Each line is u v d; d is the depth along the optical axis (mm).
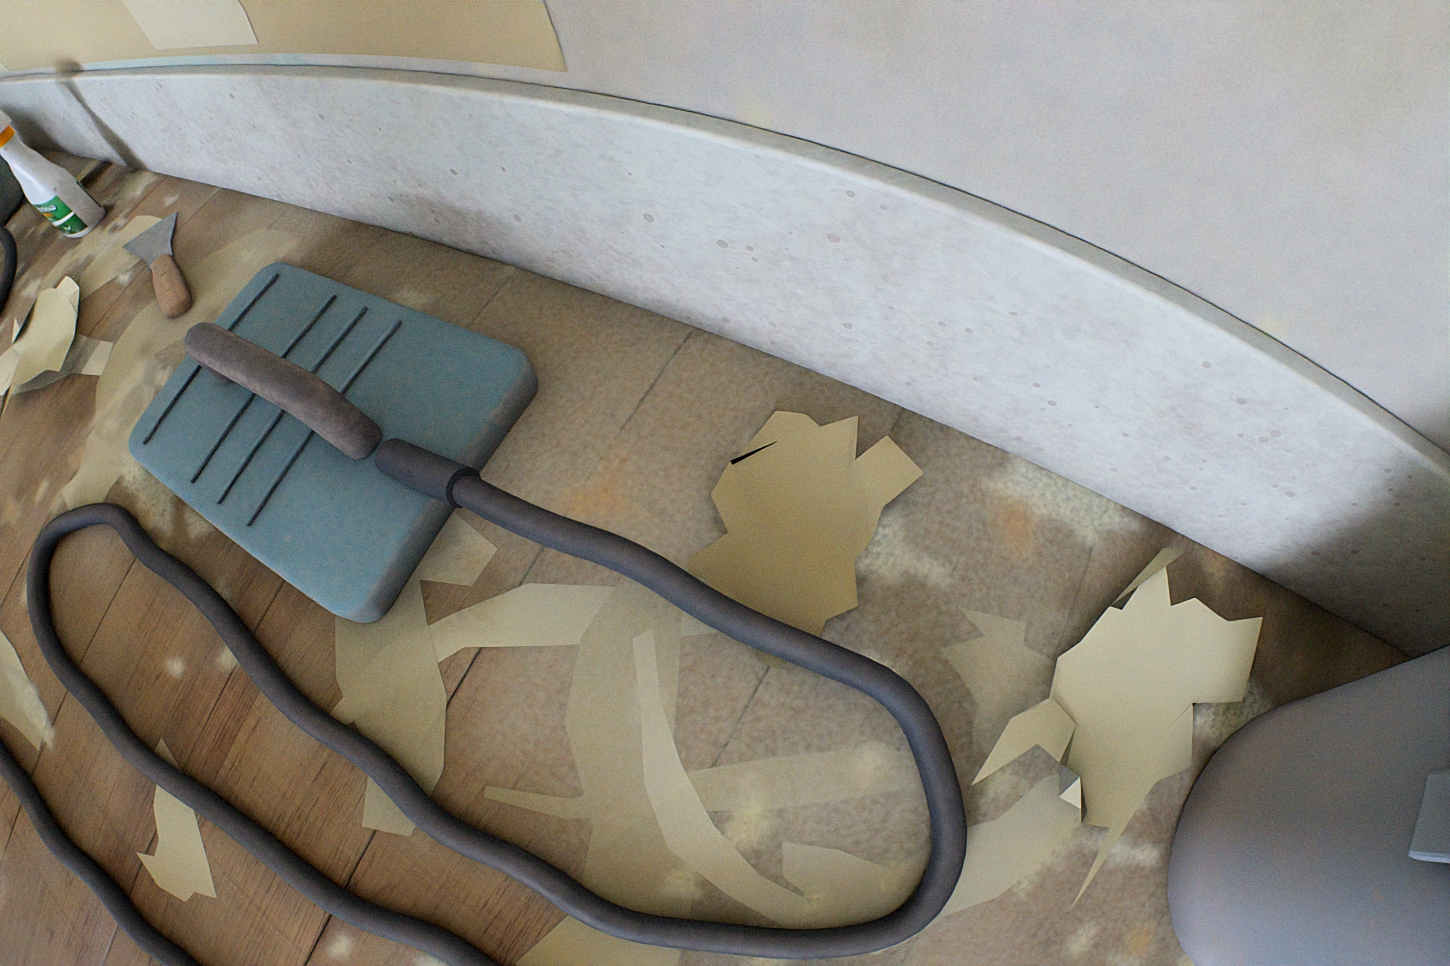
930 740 304
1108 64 162
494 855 287
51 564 361
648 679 338
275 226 480
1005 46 175
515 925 288
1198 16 129
